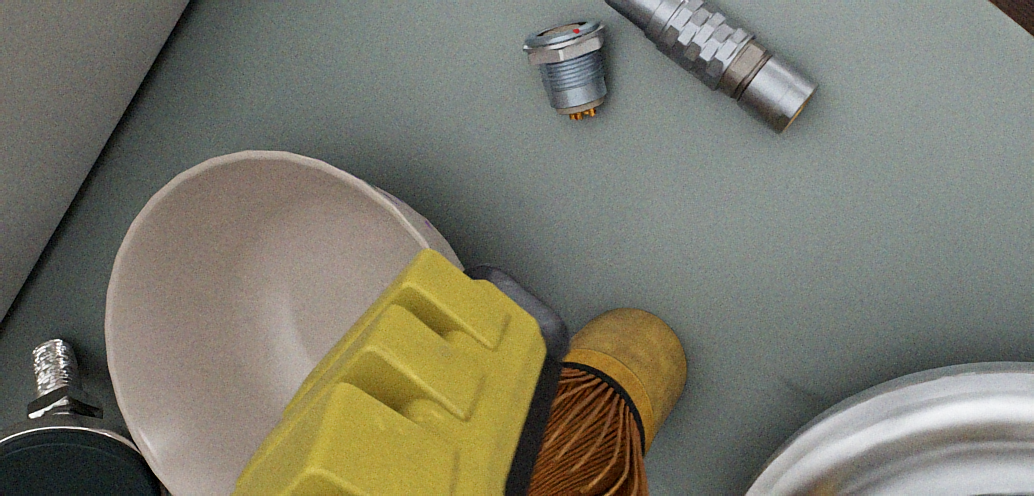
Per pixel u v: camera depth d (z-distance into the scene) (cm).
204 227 24.8
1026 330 22.0
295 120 27.2
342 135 26.8
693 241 24.1
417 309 9.0
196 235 24.9
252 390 27.1
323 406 7.4
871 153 22.4
